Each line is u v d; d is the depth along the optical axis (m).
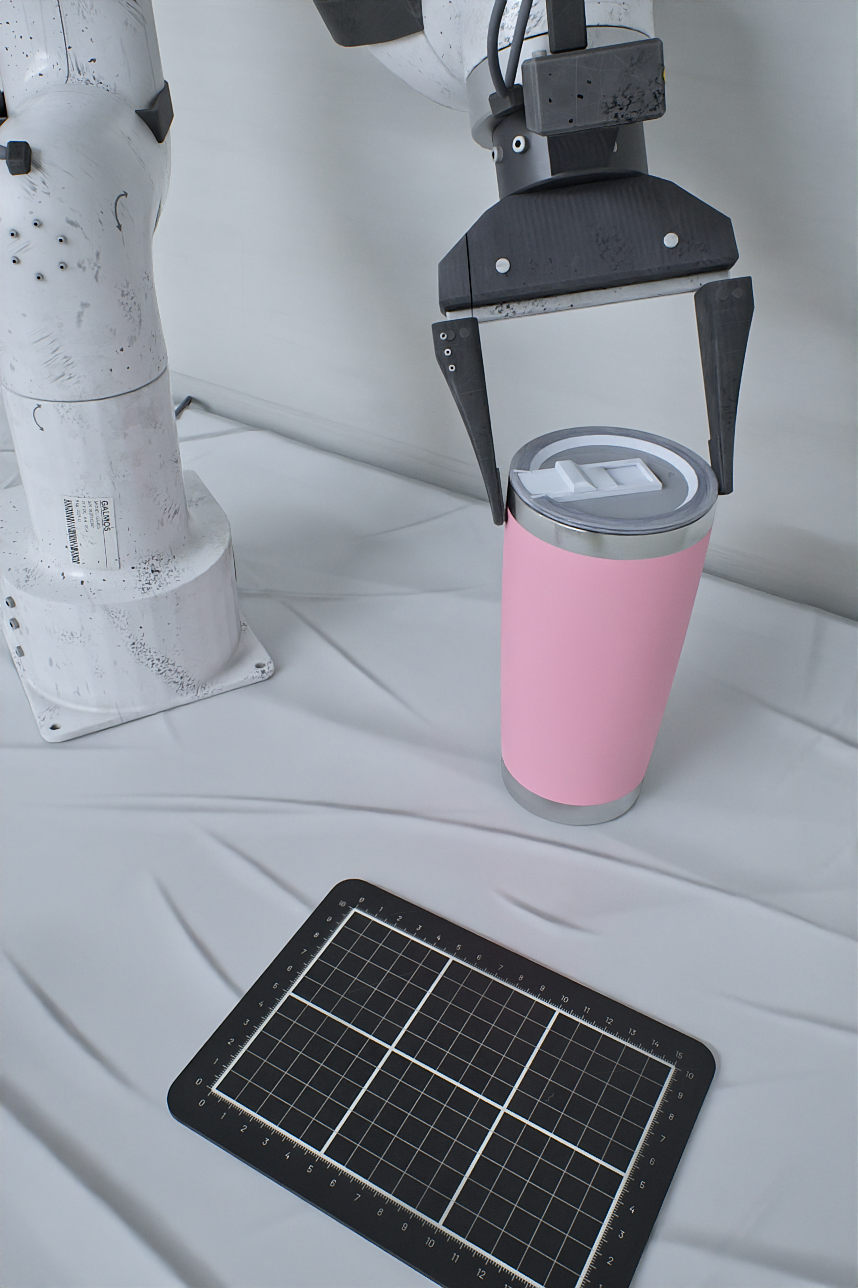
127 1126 0.417
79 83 0.528
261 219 0.758
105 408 0.512
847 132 0.546
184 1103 0.422
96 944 0.482
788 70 0.545
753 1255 0.385
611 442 0.488
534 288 0.444
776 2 0.533
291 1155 0.407
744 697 0.618
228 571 0.600
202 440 0.823
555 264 0.442
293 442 0.818
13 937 0.484
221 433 0.829
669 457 0.478
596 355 0.681
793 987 0.472
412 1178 0.401
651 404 0.679
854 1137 0.420
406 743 0.585
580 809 0.532
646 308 0.648
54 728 0.585
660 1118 0.421
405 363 0.758
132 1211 0.392
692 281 0.453
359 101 0.674
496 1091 0.428
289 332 0.797
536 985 0.466
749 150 0.574
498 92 0.413
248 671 0.620
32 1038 0.445
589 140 0.409
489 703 0.612
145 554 0.566
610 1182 0.401
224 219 0.774
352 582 0.699
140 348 0.509
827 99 0.543
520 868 0.520
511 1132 0.415
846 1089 0.435
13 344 0.492
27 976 0.468
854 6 0.517
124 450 0.528
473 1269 0.377
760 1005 0.465
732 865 0.524
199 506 0.624
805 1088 0.435
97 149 0.472
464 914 0.499
